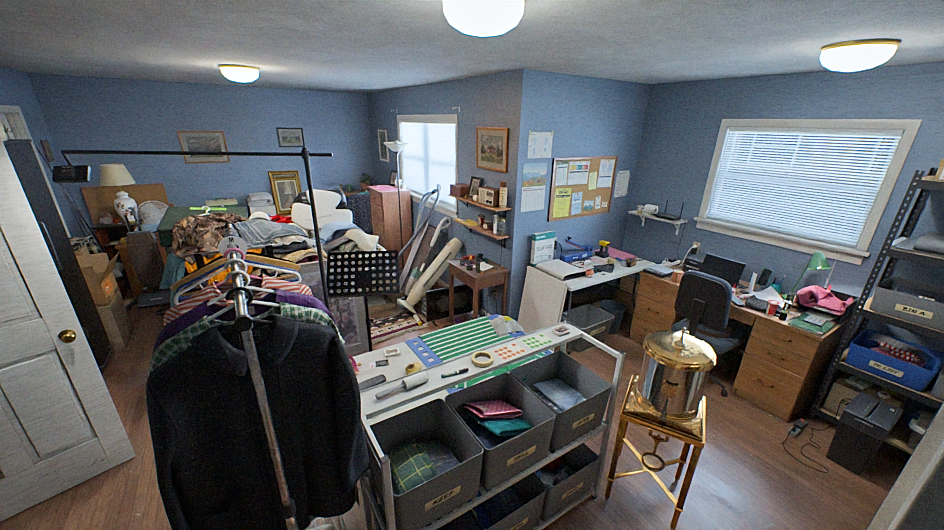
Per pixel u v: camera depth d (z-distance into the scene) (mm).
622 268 3686
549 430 1709
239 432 1108
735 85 3230
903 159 2498
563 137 3450
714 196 3578
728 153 3440
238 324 864
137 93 4646
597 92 3496
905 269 2594
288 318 1091
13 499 2013
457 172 4139
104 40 2247
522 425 1812
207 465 1107
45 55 2880
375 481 1618
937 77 2330
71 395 2096
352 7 1478
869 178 2667
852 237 2797
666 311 3446
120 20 1764
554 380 2169
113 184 4359
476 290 3510
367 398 1519
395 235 5322
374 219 5450
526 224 3549
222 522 1161
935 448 1328
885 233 2643
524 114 3140
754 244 3332
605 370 3369
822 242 2950
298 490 1282
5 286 1809
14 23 1871
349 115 6020
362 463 1423
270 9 1530
